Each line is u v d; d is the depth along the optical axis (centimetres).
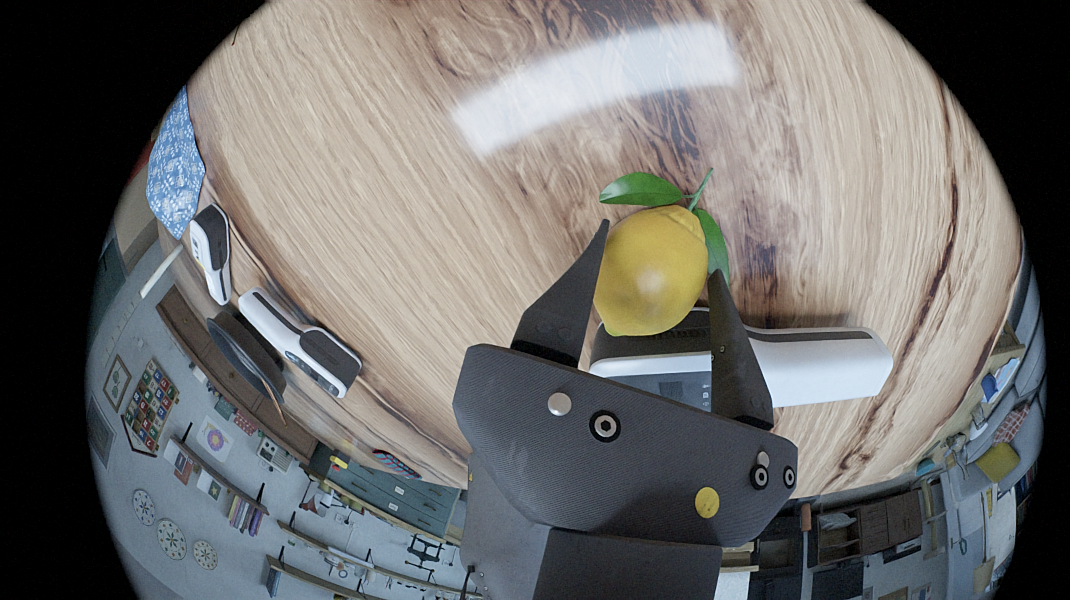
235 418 108.2
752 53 6.0
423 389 38.1
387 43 7.2
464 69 9.6
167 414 60.2
